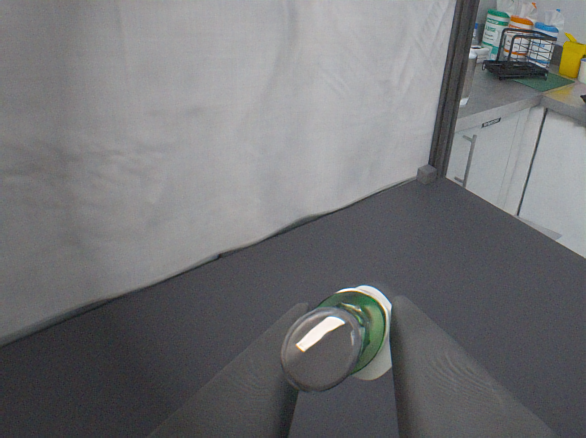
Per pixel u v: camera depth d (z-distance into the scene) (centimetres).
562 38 198.1
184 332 41.9
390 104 67.6
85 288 41.6
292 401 8.4
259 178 52.2
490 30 196.6
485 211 74.5
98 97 36.5
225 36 43.2
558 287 60.1
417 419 7.1
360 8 55.2
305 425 36.5
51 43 33.1
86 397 34.8
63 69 34.2
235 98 46.3
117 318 41.7
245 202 52.0
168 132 41.9
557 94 148.8
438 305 52.2
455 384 7.9
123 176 40.2
